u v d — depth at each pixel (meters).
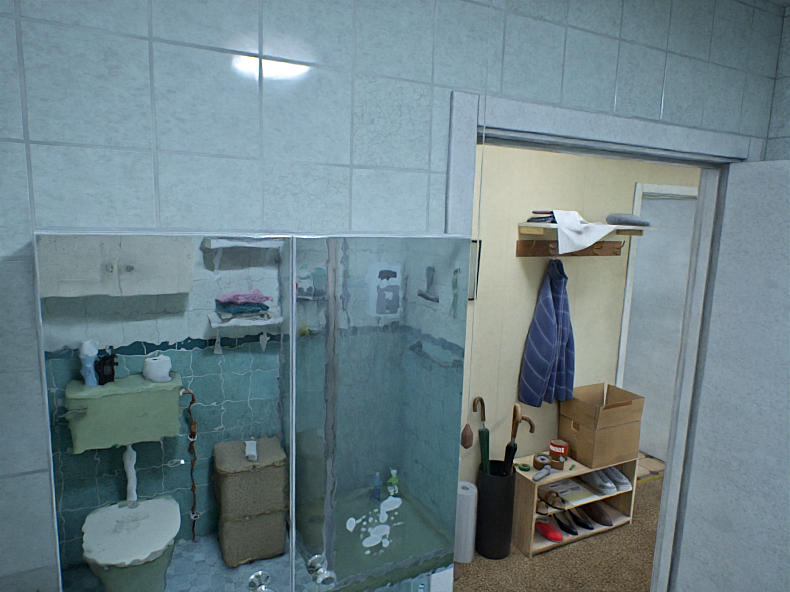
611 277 3.262
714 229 1.481
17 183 0.710
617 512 3.303
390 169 0.956
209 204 0.825
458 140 0.994
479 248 2.739
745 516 1.388
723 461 1.436
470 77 1.000
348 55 0.888
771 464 1.325
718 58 1.310
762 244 1.324
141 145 0.770
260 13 0.816
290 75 0.850
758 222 1.331
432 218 1.010
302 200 0.890
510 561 2.873
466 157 1.007
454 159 0.996
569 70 1.105
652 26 1.193
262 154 0.850
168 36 0.764
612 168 3.124
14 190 0.710
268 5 0.819
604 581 2.739
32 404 0.758
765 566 1.347
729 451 1.420
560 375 2.996
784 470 1.298
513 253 2.886
